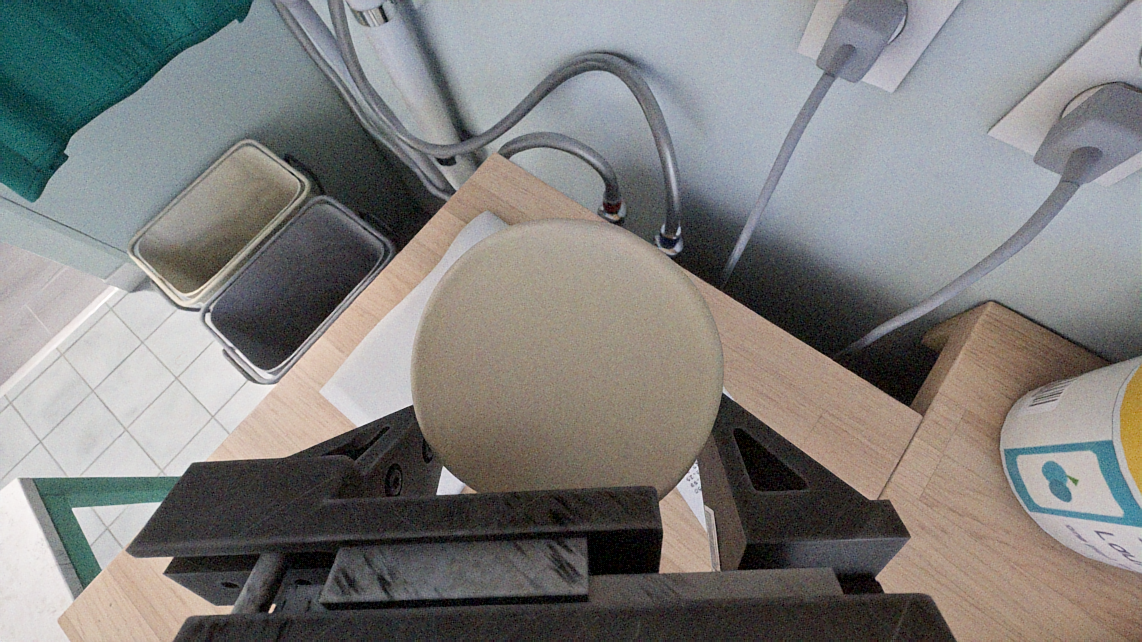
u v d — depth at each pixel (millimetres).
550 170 701
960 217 333
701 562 329
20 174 652
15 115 613
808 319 574
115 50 662
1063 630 298
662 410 106
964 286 265
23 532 560
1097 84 225
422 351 107
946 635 54
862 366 582
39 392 1442
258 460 82
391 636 58
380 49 574
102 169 820
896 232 380
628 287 99
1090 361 348
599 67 424
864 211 384
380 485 92
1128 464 240
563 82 482
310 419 389
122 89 693
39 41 599
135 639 346
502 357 108
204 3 700
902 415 348
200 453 1331
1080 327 343
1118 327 324
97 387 1431
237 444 388
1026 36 231
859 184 366
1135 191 254
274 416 393
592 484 110
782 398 360
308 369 404
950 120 285
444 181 768
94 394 1422
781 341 374
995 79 254
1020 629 300
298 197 908
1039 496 301
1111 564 294
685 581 68
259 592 69
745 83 358
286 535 70
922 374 515
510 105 619
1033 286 340
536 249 99
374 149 1270
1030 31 229
